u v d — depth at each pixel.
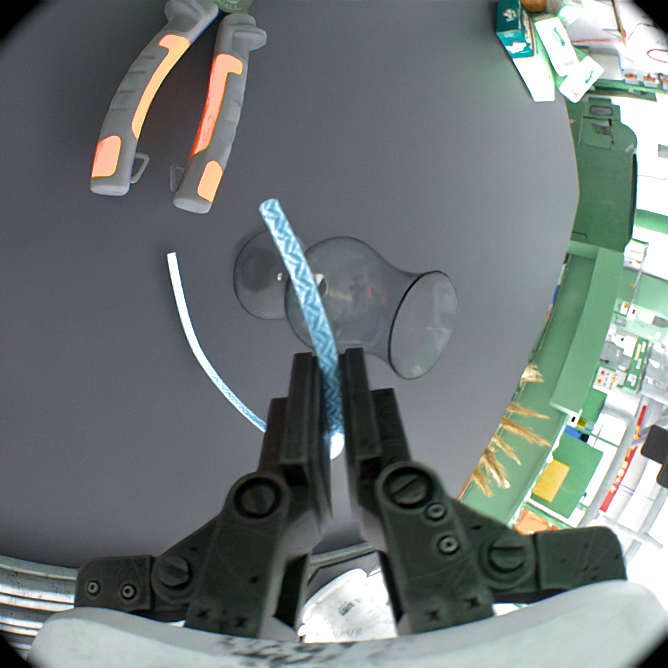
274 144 0.172
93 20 0.072
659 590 1.971
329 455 0.086
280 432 0.072
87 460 0.152
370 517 0.053
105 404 0.154
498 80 0.305
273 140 0.170
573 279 1.532
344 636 0.294
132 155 0.108
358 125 0.204
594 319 1.246
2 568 0.097
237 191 0.169
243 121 0.154
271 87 0.155
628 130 1.403
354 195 0.225
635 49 1.220
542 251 0.587
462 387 0.478
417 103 0.232
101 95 0.099
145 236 0.144
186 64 0.119
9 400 0.111
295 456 0.056
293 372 0.079
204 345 0.188
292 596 0.051
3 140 0.073
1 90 0.059
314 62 0.163
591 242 1.347
